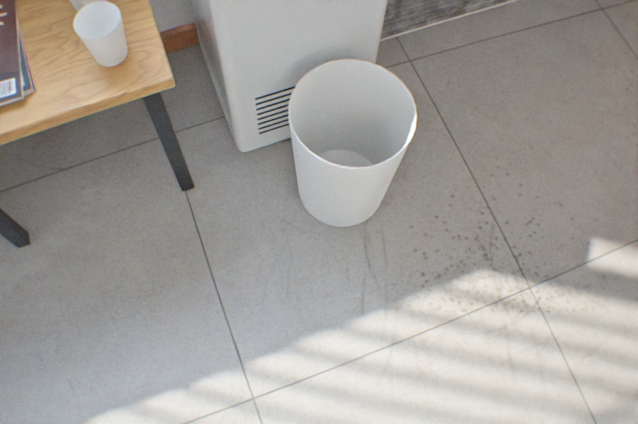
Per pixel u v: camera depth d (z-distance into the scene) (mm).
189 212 1205
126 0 893
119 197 1214
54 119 809
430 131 1299
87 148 1258
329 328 1118
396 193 1236
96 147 1260
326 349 1102
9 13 861
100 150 1257
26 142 1261
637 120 1335
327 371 1086
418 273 1167
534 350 1110
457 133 1300
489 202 1234
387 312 1134
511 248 1194
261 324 1117
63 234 1177
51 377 1061
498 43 1410
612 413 1063
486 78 1364
